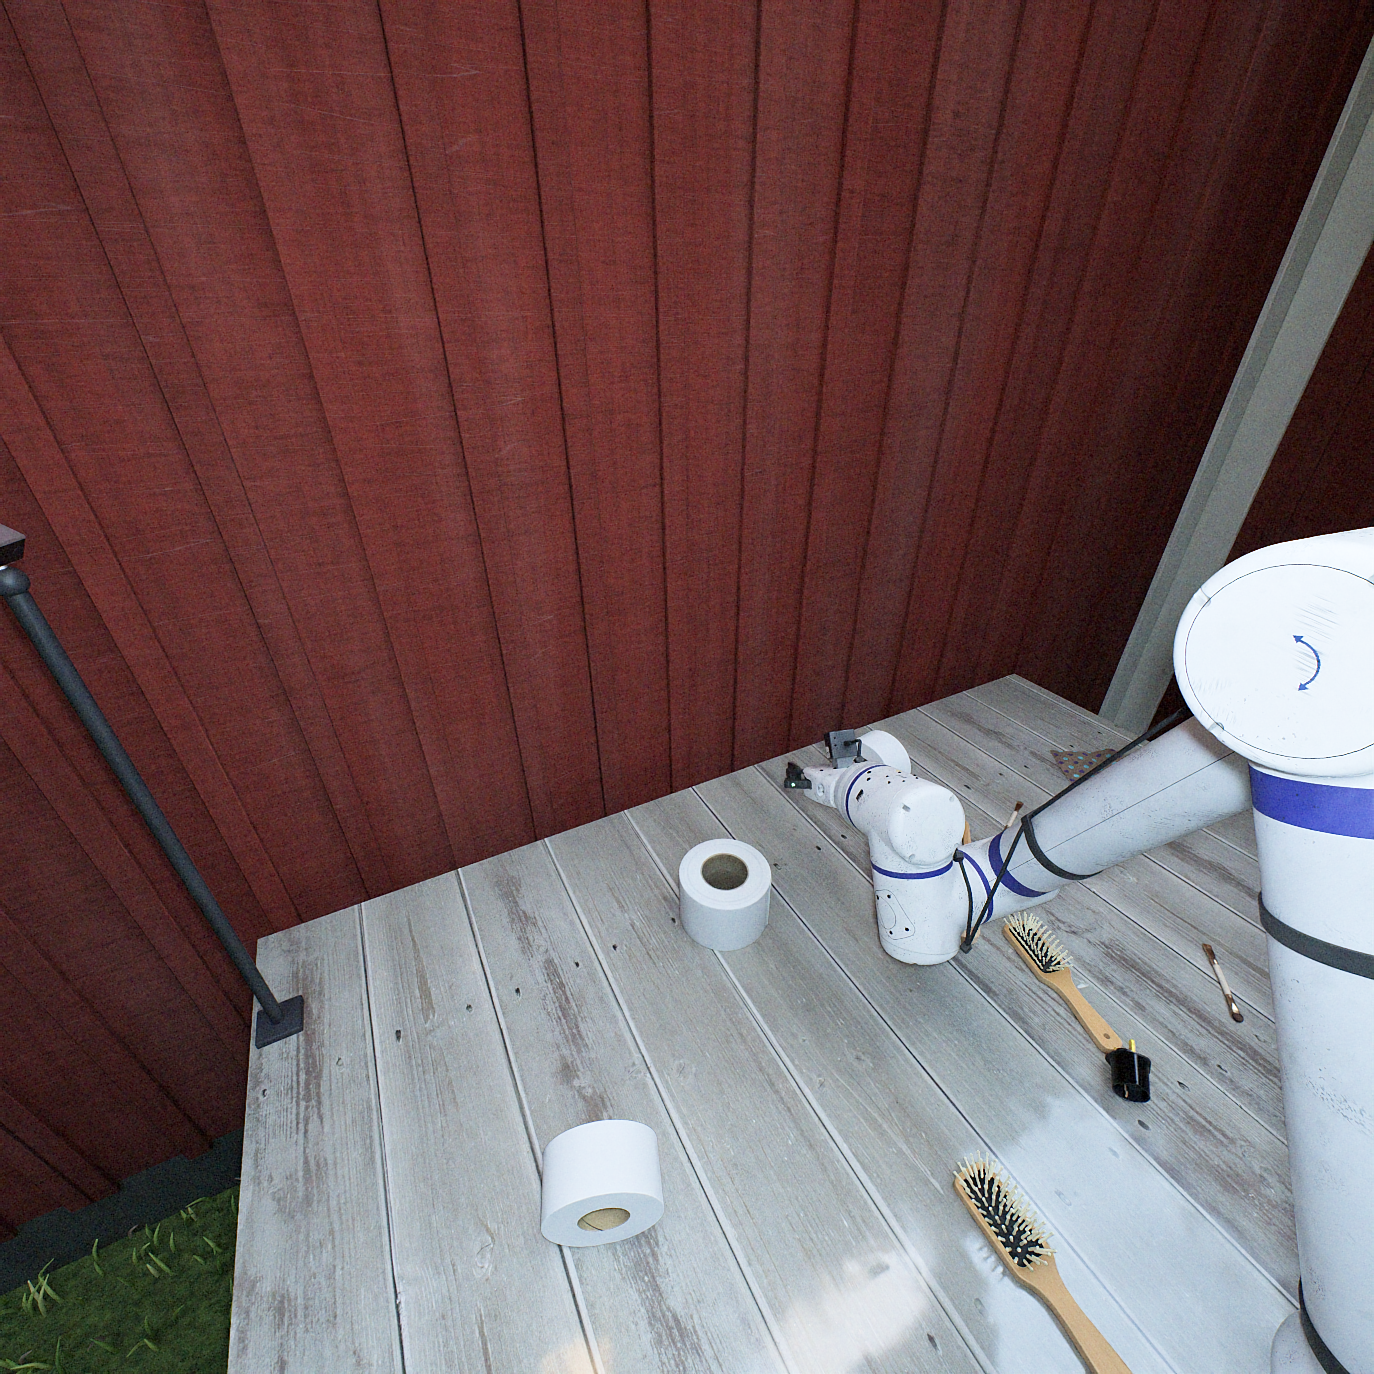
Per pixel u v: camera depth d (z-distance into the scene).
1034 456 1.504
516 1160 0.785
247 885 1.109
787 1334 0.649
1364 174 1.490
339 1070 0.882
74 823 0.924
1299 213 1.535
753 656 1.382
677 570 1.190
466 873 1.188
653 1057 0.891
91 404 0.737
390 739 1.102
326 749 1.044
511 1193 0.756
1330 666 0.297
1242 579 0.325
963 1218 0.730
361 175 0.750
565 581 1.112
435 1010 0.956
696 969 1.009
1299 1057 0.360
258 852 1.074
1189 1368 0.625
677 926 1.080
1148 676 2.213
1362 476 1.630
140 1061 1.173
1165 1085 0.851
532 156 0.814
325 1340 0.650
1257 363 1.719
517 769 1.255
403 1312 0.667
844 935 1.060
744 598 1.295
